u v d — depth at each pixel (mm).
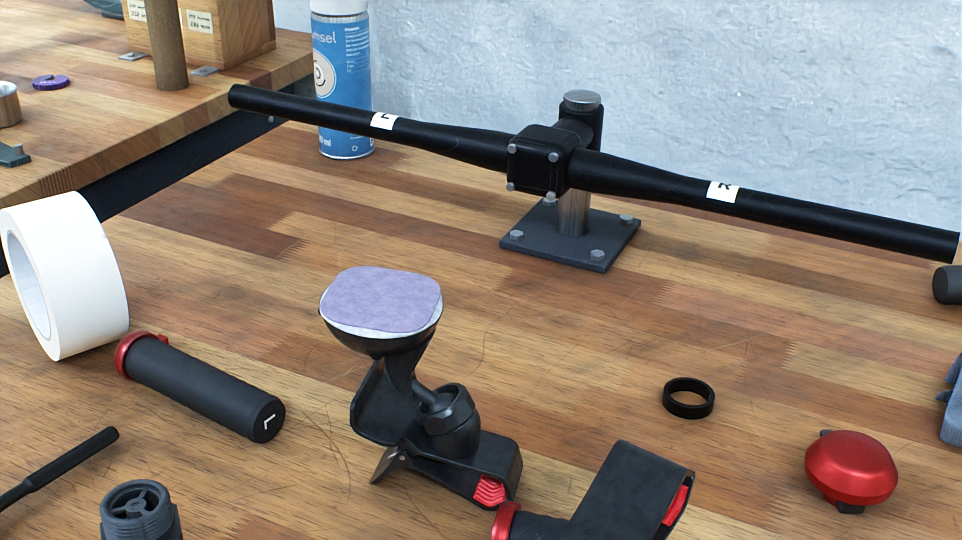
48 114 1093
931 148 1122
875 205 1191
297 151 1020
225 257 822
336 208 907
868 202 1193
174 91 1167
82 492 576
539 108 1336
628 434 633
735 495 586
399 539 549
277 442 618
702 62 1188
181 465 598
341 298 526
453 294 779
